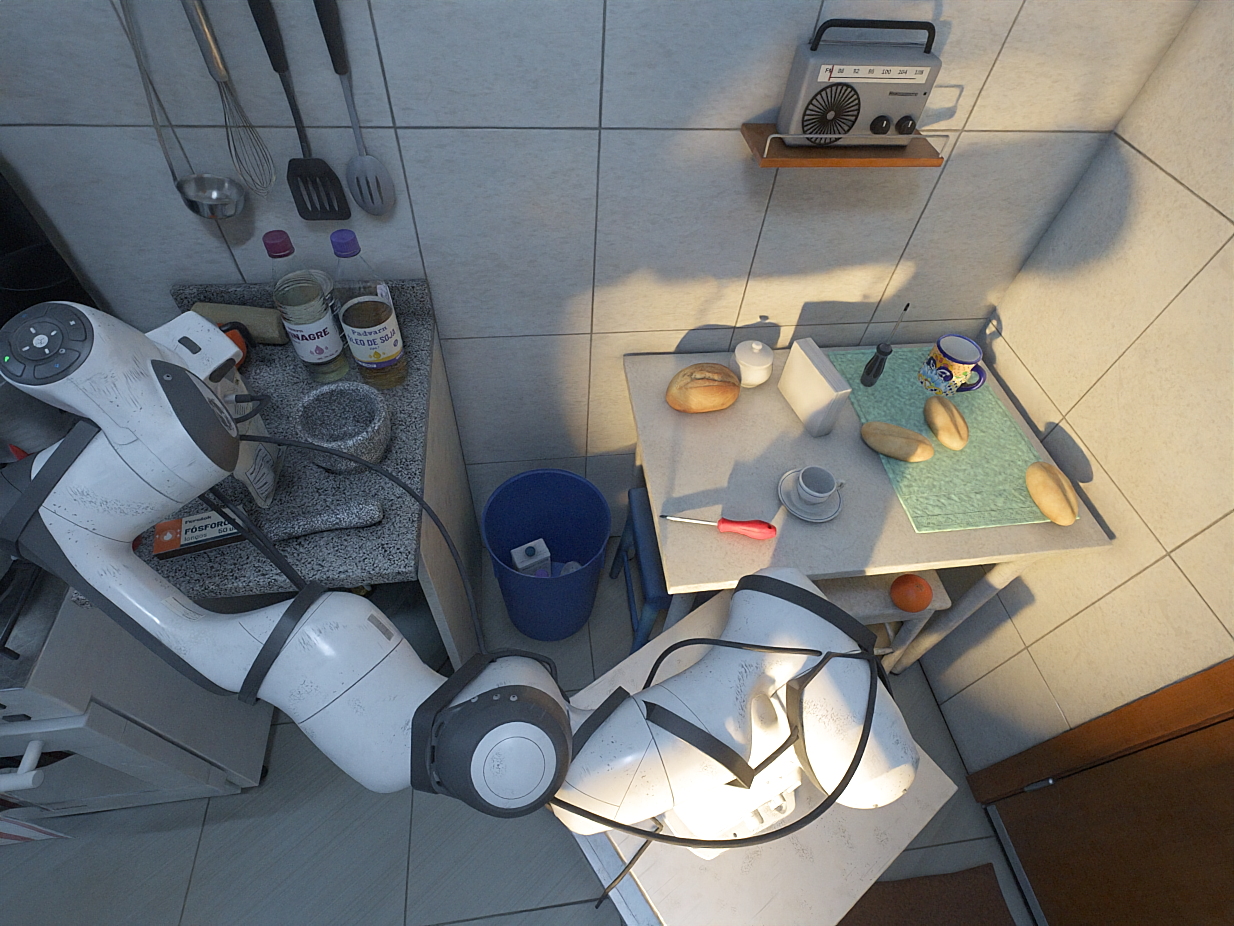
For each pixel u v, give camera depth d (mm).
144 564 547
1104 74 995
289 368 1055
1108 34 947
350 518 848
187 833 1376
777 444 1194
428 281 1126
